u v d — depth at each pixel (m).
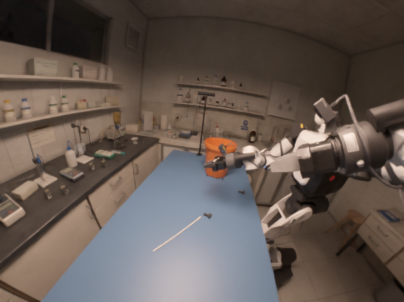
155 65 1.907
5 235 0.224
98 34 1.759
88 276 0.291
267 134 2.055
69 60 0.766
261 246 0.516
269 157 0.807
